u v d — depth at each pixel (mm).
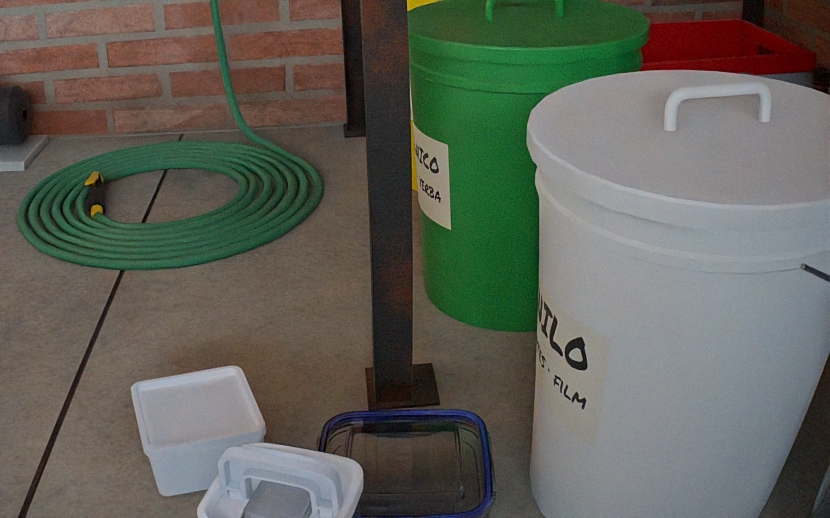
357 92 1725
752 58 1265
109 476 745
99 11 1700
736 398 492
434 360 921
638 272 503
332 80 1733
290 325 1021
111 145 1723
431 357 928
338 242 1239
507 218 914
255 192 1415
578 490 593
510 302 948
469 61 878
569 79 851
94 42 1721
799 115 579
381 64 741
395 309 811
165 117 1761
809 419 689
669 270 486
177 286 1133
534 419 681
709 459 513
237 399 773
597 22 936
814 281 460
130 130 1770
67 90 1748
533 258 923
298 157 1551
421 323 1002
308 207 1336
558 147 563
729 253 461
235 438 707
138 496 716
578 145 563
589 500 583
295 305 1069
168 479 703
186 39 1714
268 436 807
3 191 1499
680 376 501
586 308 550
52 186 1487
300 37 1708
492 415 808
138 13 1700
